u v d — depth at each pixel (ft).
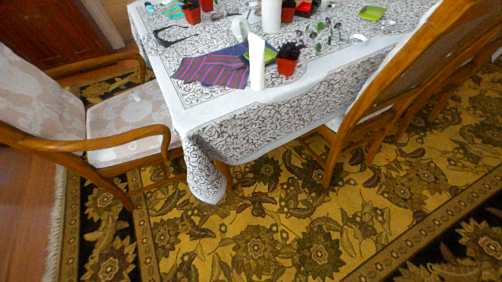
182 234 3.404
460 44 1.975
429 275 2.928
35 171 4.367
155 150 2.727
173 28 2.719
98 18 6.673
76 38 5.950
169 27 2.608
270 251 3.186
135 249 3.302
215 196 2.227
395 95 2.450
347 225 3.364
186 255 3.209
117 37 7.279
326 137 3.035
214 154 2.233
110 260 3.229
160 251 3.263
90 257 3.274
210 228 3.443
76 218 3.671
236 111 1.667
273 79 1.931
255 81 1.722
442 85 3.539
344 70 1.987
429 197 3.588
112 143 2.064
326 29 2.487
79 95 5.855
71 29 5.772
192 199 3.774
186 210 3.652
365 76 2.270
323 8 2.867
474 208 3.452
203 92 1.862
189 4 2.573
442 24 1.318
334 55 2.131
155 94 3.237
